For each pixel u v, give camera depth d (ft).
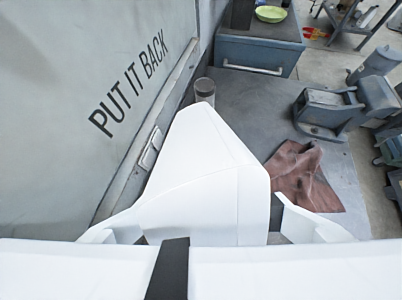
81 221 0.638
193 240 0.230
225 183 0.173
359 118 1.356
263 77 2.173
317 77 6.614
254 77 2.178
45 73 0.409
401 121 1.252
